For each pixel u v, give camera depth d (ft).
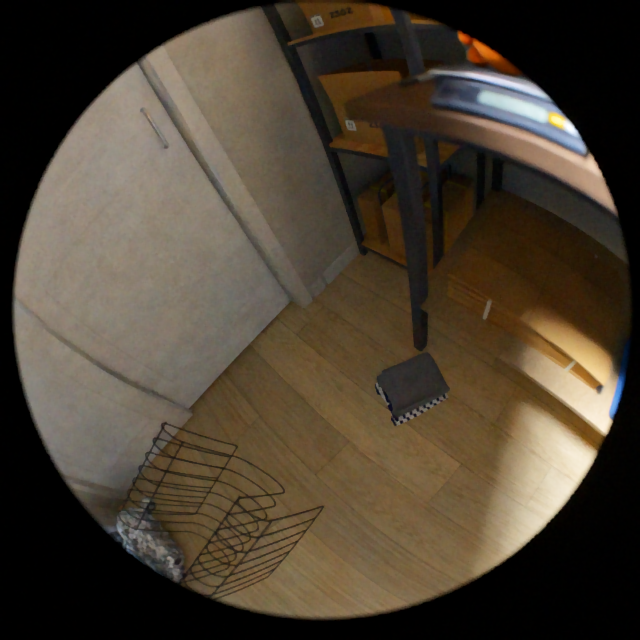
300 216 3.430
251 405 3.733
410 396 3.092
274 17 1.469
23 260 1.338
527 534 1.615
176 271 2.849
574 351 1.495
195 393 3.901
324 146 2.990
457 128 0.832
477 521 2.034
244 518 2.819
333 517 2.606
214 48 1.507
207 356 3.760
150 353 3.038
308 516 2.682
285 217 3.280
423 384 3.123
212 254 3.088
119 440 2.940
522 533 1.661
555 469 1.940
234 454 3.387
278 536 2.591
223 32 1.418
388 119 1.043
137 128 1.708
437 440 2.774
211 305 3.424
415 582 1.789
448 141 1.053
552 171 0.630
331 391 3.517
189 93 1.674
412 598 1.634
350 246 4.375
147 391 3.128
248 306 3.881
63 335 2.010
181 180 2.364
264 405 3.679
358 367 3.583
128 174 1.914
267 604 1.920
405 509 2.434
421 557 1.996
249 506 2.911
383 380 3.326
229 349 4.006
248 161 2.554
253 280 3.722
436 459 2.655
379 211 3.690
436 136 1.079
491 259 2.189
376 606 1.679
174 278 2.869
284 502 2.855
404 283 4.039
